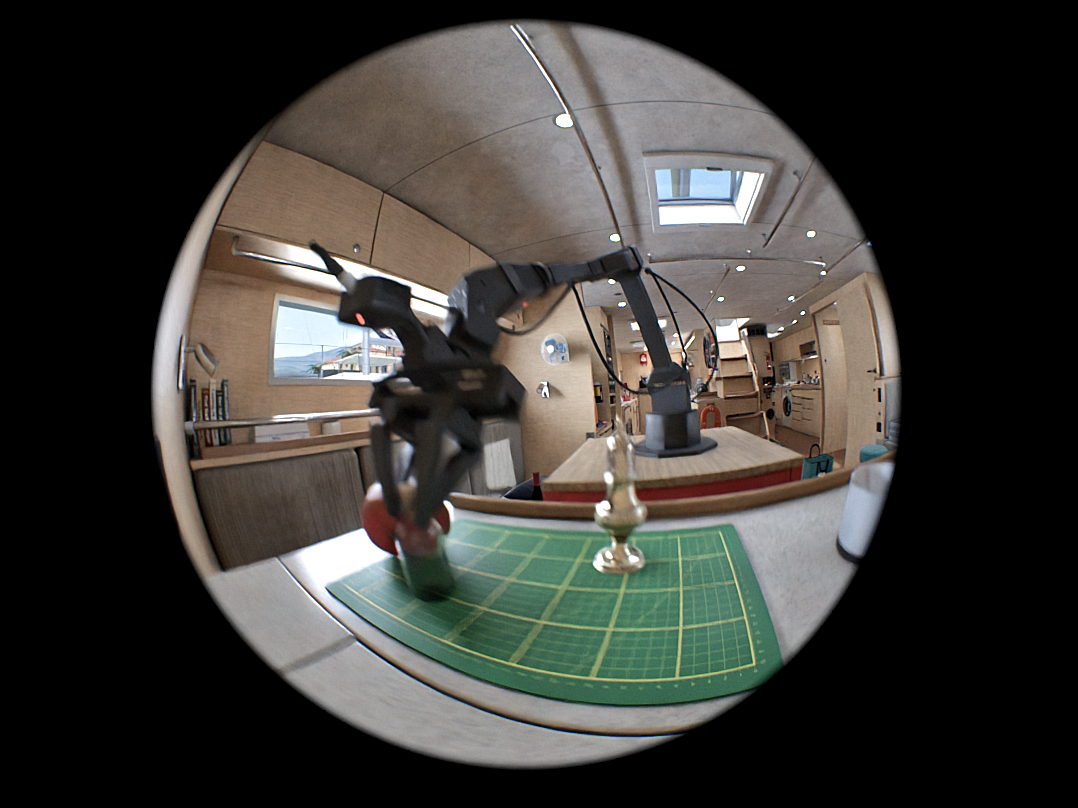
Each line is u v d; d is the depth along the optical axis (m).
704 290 2.422
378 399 0.250
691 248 1.602
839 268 1.131
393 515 0.205
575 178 1.013
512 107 0.579
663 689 0.074
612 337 3.464
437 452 0.186
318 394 0.963
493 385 0.194
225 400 0.478
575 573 0.232
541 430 2.076
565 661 0.119
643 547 0.259
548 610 0.180
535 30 0.233
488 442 1.691
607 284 2.407
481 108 0.570
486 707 0.082
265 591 0.130
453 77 0.403
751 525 0.232
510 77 0.435
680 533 0.268
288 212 0.520
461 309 0.286
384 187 0.895
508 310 0.325
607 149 0.797
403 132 0.607
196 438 0.359
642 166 0.876
